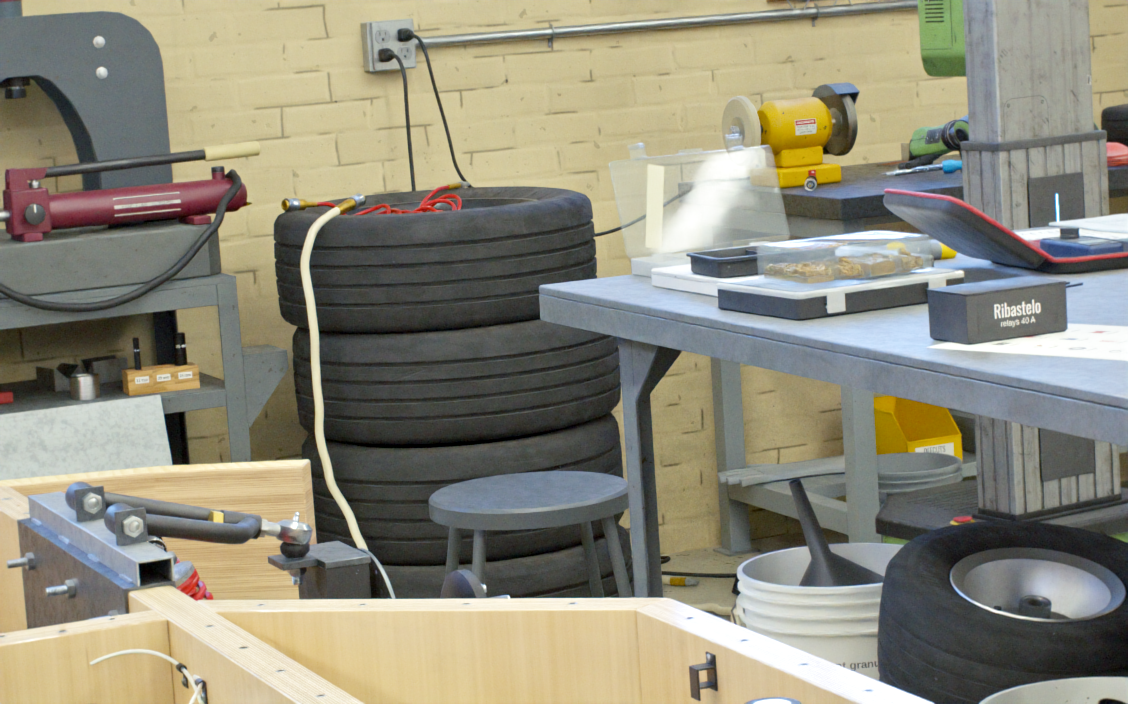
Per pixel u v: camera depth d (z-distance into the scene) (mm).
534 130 6171
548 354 5319
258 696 2397
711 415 6416
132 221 5425
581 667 2568
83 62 5493
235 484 3432
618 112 6248
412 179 5884
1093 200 5288
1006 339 3265
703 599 5926
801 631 3982
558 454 5331
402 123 6045
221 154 5480
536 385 5308
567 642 2568
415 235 5247
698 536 6432
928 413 6397
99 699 2618
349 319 5311
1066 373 2992
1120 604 3661
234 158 5901
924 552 3768
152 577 2805
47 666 2595
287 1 5915
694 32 6305
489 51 6110
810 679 2260
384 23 5949
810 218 5831
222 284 5406
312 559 3073
